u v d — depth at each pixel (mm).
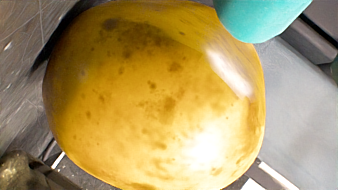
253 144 184
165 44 173
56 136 189
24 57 167
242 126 177
